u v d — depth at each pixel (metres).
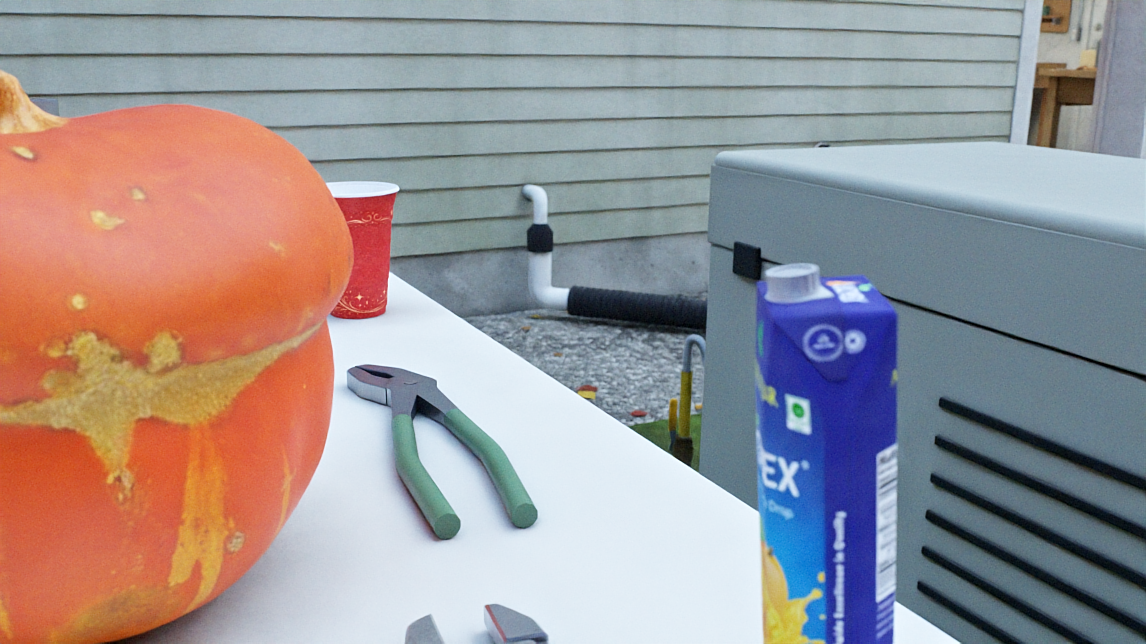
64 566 0.334
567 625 0.421
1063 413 1.097
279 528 0.405
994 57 4.628
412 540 0.491
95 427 0.331
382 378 0.687
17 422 0.319
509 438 0.620
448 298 3.701
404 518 0.514
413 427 0.609
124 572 0.345
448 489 0.548
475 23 3.497
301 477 0.411
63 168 0.346
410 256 3.596
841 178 1.368
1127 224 1.011
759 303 0.315
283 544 0.485
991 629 1.210
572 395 0.697
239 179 0.376
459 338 0.827
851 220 1.355
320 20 3.263
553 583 0.454
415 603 0.436
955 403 1.226
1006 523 1.181
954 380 1.230
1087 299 1.051
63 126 0.387
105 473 0.332
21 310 0.307
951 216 1.202
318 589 0.445
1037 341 1.113
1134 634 1.045
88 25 2.966
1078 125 7.834
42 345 0.310
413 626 0.394
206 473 0.357
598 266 3.952
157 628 0.413
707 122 4.017
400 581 0.453
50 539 0.329
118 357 0.326
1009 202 1.137
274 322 0.368
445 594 0.443
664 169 3.975
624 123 3.851
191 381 0.354
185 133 0.386
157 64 3.076
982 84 4.633
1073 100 5.936
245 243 0.360
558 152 3.757
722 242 1.623
